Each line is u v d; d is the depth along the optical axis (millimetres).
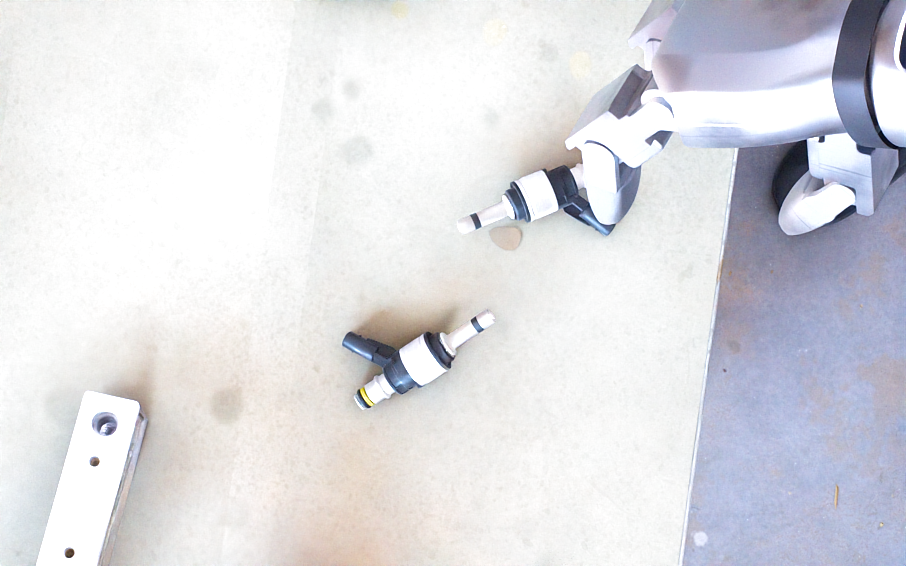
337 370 1104
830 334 1945
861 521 1943
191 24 1108
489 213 1081
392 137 1103
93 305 1110
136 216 1109
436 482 1101
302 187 1105
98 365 1110
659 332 1095
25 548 1111
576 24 1098
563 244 1098
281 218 1105
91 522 1060
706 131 873
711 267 1094
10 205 1113
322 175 1104
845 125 852
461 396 1100
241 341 1106
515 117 1100
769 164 1948
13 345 1112
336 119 1104
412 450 1101
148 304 1109
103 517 1061
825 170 908
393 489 1102
